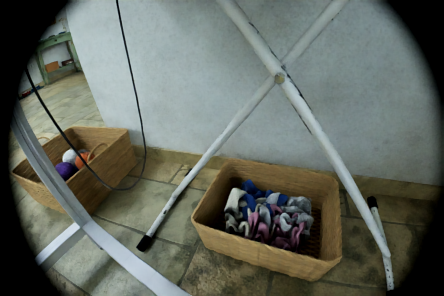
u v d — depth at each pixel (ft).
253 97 1.334
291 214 1.858
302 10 1.503
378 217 1.913
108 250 1.443
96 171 2.297
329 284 1.528
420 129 1.715
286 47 1.717
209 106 2.325
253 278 1.639
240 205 1.975
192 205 2.355
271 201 1.906
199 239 1.991
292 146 2.307
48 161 1.285
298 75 1.829
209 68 2.051
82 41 2.284
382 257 1.641
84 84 8.427
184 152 2.867
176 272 1.715
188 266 1.765
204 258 1.817
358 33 1.466
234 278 1.650
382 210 2.071
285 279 1.608
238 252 1.658
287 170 2.059
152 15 1.874
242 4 1.608
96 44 2.257
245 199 1.945
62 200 1.434
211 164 2.838
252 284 1.597
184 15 1.796
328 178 1.929
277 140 2.321
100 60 2.386
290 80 1.002
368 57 1.544
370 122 1.861
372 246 1.748
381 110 1.759
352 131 1.977
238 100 2.169
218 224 2.086
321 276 1.470
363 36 1.465
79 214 1.612
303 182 2.061
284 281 1.595
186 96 2.339
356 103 1.804
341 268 1.624
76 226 1.632
